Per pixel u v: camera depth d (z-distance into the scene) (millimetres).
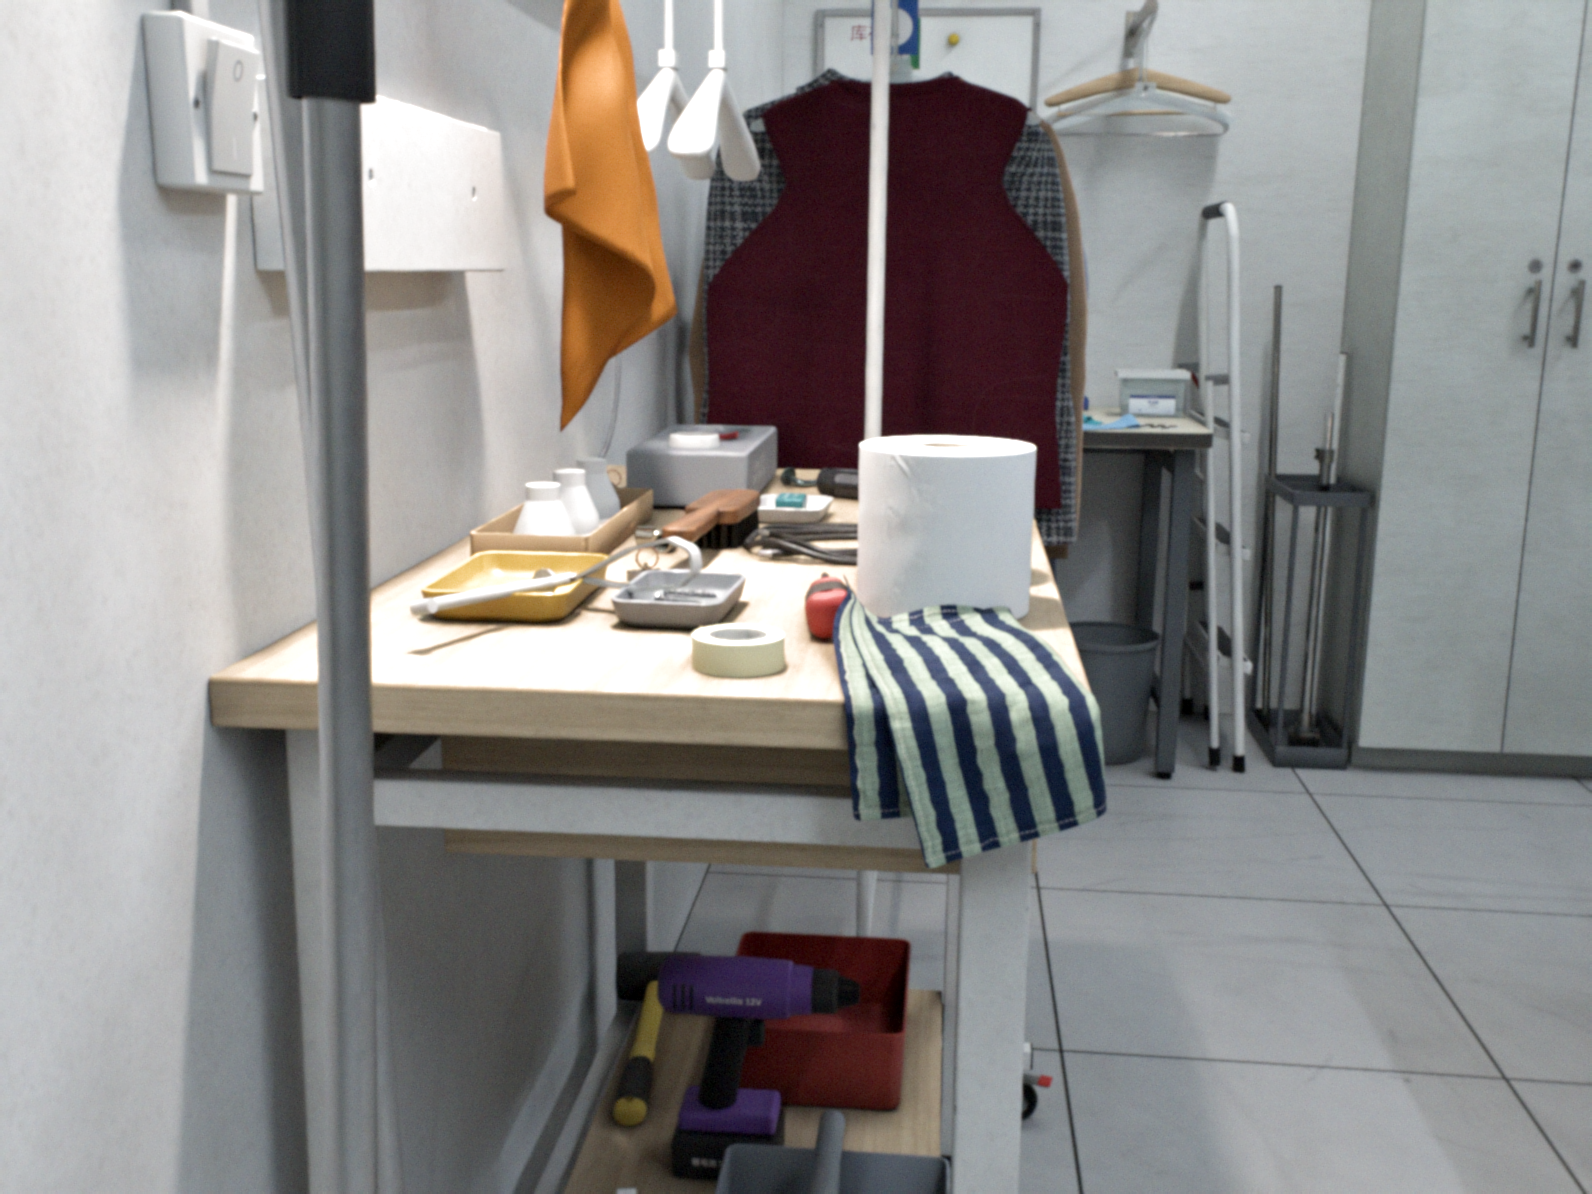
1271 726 3824
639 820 931
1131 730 3514
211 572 900
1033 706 854
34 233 721
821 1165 1246
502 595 1018
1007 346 2157
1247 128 3660
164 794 854
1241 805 3271
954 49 3673
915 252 2145
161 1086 863
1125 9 3632
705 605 1011
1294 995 2418
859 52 3694
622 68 1285
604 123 1271
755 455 1568
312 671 911
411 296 1217
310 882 950
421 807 942
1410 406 3316
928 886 2820
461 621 1042
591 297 1322
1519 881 2887
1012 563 1049
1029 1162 1957
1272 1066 2202
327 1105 698
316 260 619
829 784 983
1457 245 3243
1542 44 3153
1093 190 3719
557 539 1213
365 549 649
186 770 878
